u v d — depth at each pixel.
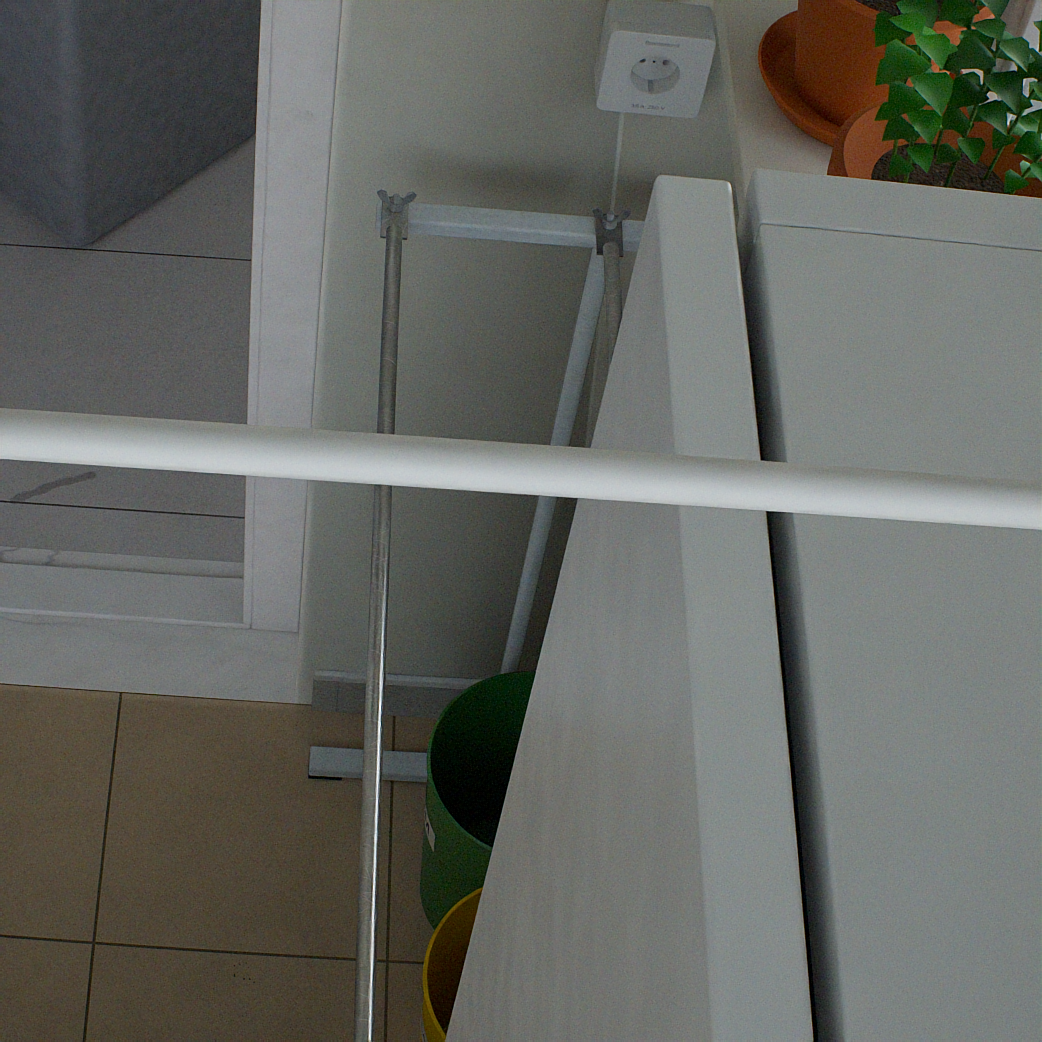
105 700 2.366
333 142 1.670
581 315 1.712
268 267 1.936
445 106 1.639
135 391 2.650
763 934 0.304
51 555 2.479
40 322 2.702
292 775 2.338
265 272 1.941
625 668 0.399
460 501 2.075
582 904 0.435
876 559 0.348
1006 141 1.097
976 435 0.368
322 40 1.707
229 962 2.187
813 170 1.263
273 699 2.396
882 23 1.043
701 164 1.693
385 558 1.397
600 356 1.893
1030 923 0.308
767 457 0.375
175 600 2.449
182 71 2.699
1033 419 0.372
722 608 0.340
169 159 2.807
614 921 0.391
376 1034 2.158
